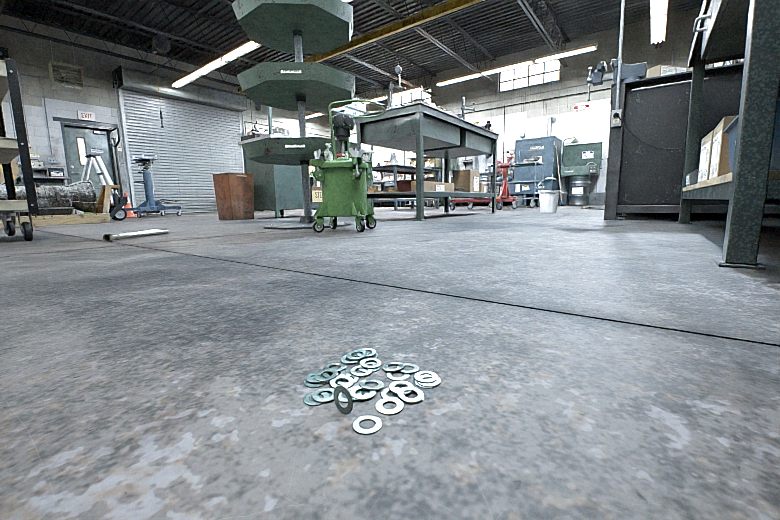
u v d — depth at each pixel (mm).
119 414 244
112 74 7886
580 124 8633
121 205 4540
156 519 160
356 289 596
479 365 310
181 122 9238
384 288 599
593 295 526
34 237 1979
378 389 271
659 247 1020
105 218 4138
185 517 161
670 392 257
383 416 239
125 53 8147
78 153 7735
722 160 1156
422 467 191
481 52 9305
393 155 6711
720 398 247
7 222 2125
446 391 269
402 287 603
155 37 6336
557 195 3961
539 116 9170
